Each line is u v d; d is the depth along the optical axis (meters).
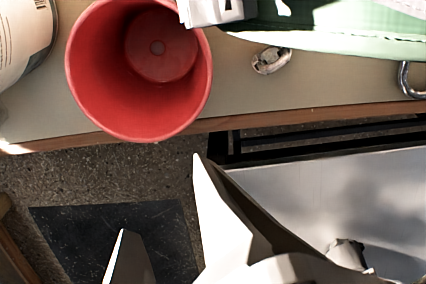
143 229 1.599
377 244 0.460
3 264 1.512
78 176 1.451
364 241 0.457
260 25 0.108
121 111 0.252
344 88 0.302
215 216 0.089
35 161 1.423
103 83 0.251
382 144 0.389
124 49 0.286
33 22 0.233
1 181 1.507
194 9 0.119
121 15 0.240
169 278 1.803
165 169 1.399
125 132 0.237
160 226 1.580
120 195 1.494
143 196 1.488
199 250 1.661
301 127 1.257
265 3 0.102
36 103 0.329
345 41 0.090
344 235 0.451
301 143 1.294
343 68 0.291
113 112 0.246
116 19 0.239
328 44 0.094
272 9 0.101
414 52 0.083
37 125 0.343
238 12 0.093
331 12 0.088
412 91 0.285
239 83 0.307
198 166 0.117
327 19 0.090
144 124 0.248
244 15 0.091
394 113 0.311
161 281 1.825
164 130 0.236
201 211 0.097
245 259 0.053
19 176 1.480
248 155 0.426
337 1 0.085
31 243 1.748
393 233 0.447
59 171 1.443
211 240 0.084
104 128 0.232
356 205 0.420
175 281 1.816
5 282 1.611
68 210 1.569
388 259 0.479
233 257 0.063
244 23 0.116
